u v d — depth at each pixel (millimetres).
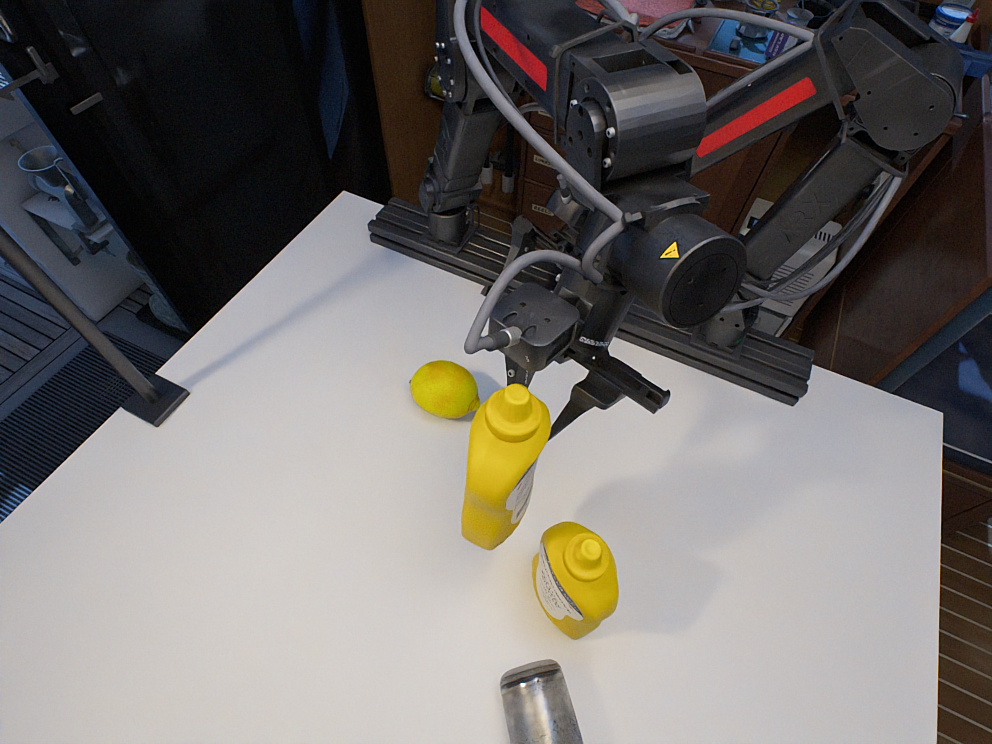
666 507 673
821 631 599
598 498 677
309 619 589
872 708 560
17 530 631
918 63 421
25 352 1788
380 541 638
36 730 526
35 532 630
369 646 576
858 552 650
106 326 1859
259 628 582
